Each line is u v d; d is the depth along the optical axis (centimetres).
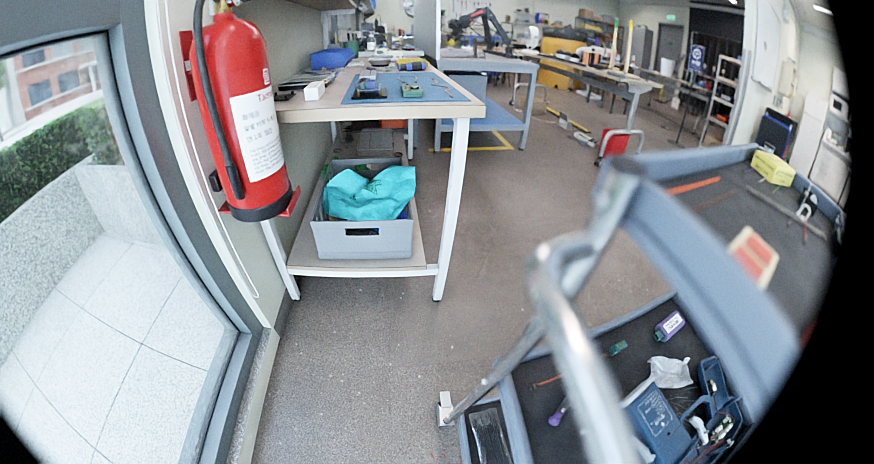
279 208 50.2
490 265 99.5
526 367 26.0
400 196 85.3
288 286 82.2
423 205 141.0
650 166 13.1
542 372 24.6
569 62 196.5
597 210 12.3
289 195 53.2
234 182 41.5
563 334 8.1
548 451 13.7
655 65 482.6
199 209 47.1
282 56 91.4
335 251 78.3
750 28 62.9
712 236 5.6
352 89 68.6
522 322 72.9
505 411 20.9
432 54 180.0
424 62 98.6
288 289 83.0
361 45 238.1
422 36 220.3
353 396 54.7
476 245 111.1
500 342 67.5
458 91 64.2
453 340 70.9
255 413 43.7
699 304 5.1
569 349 7.3
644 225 10.1
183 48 38.7
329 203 86.1
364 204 84.6
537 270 11.5
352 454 38.0
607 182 11.6
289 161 99.4
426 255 108.0
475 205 138.4
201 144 46.5
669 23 393.1
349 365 64.3
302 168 115.7
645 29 459.9
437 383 57.7
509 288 87.5
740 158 13.3
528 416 19.2
